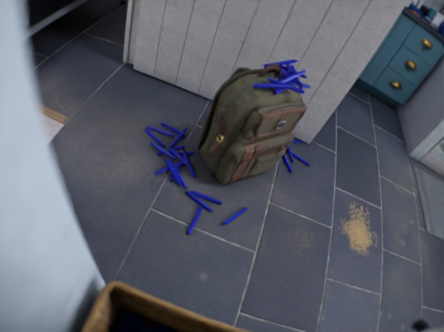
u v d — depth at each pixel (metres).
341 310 0.908
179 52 1.203
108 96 1.210
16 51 0.136
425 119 1.525
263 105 0.836
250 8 0.964
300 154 1.315
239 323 0.809
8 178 0.177
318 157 1.340
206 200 1.042
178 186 1.045
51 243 0.291
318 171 1.284
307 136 1.331
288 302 0.888
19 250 0.221
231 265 0.921
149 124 1.178
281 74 0.933
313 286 0.944
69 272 0.382
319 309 0.895
